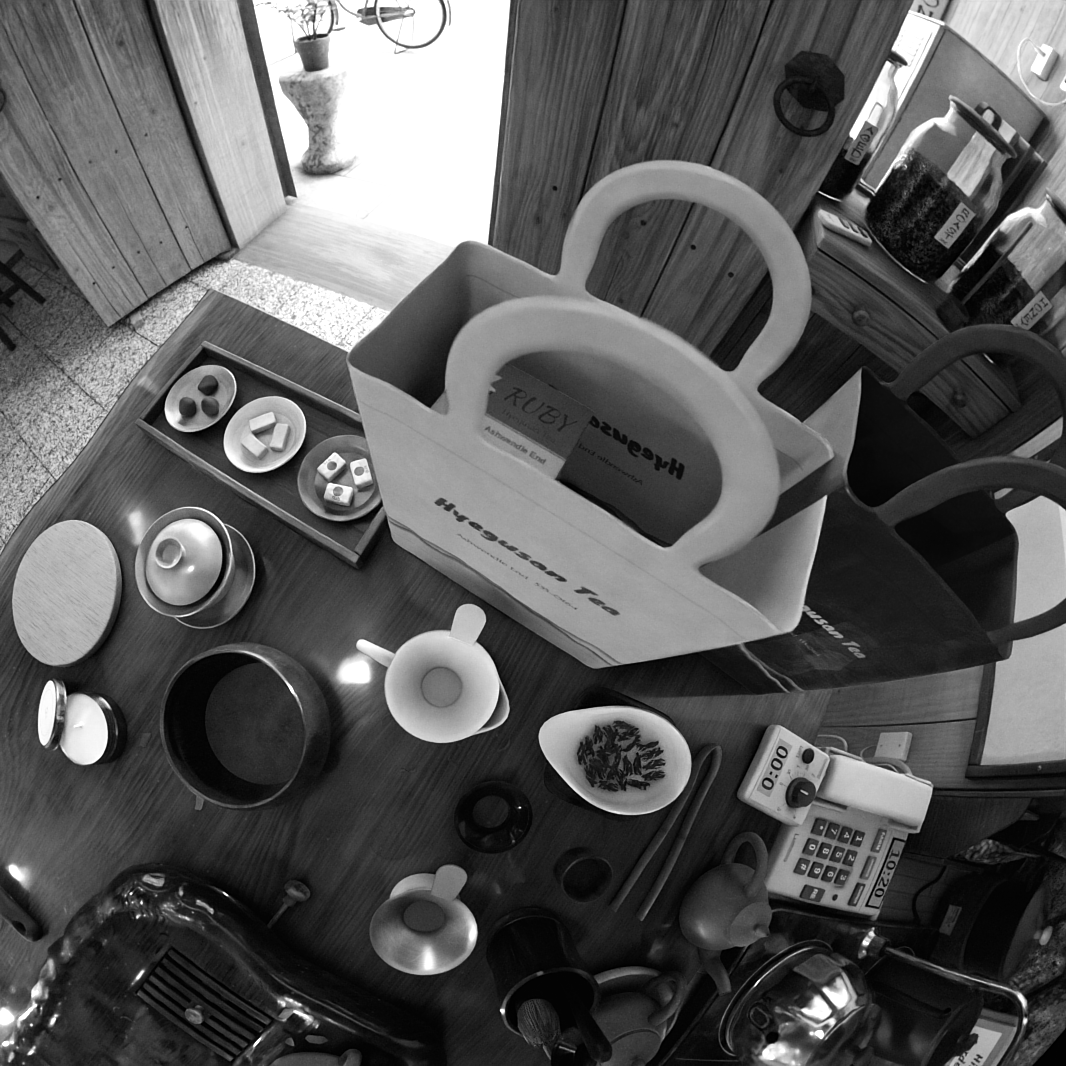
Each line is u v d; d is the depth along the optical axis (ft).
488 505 0.748
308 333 1.711
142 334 5.023
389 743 1.170
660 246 2.617
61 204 3.419
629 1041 0.598
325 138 5.820
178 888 0.848
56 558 1.319
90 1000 0.646
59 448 4.421
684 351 0.299
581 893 0.929
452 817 1.087
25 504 4.154
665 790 0.964
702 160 1.964
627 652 0.928
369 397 0.679
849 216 1.888
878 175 2.670
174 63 3.033
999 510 0.483
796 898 0.893
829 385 2.991
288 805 1.095
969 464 0.324
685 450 0.833
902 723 1.433
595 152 2.359
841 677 0.791
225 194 4.748
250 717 1.171
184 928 0.811
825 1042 0.369
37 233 4.661
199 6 2.744
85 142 3.110
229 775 1.092
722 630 0.585
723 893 0.814
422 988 0.866
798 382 3.185
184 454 1.428
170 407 1.520
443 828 1.075
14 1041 0.442
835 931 0.769
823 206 1.889
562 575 0.800
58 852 0.965
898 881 0.881
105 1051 0.553
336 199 5.944
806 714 1.133
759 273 2.259
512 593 1.086
